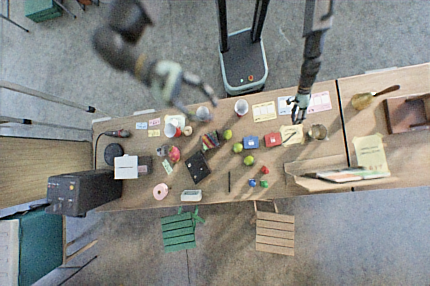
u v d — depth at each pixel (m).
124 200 0.870
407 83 0.695
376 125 0.703
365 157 0.701
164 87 0.271
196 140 0.828
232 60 1.274
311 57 0.488
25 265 1.080
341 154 0.718
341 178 0.521
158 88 0.275
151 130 0.870
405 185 0.672
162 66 0.273
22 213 1.217
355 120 0.718
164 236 1.099
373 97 0.647
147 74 0.263
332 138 0.728
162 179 0.844
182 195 0.751
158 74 0.223
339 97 0.739
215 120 0.819
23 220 1.093
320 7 0.419
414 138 0.678
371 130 0.705
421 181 0.664
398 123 0.673
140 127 0.882
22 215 1.153
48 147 1.320
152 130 0.869
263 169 0.747
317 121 0.742
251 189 0.769
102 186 0.732
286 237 0.978
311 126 0.681
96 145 0.919
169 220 1.101
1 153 1.048
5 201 1.045
